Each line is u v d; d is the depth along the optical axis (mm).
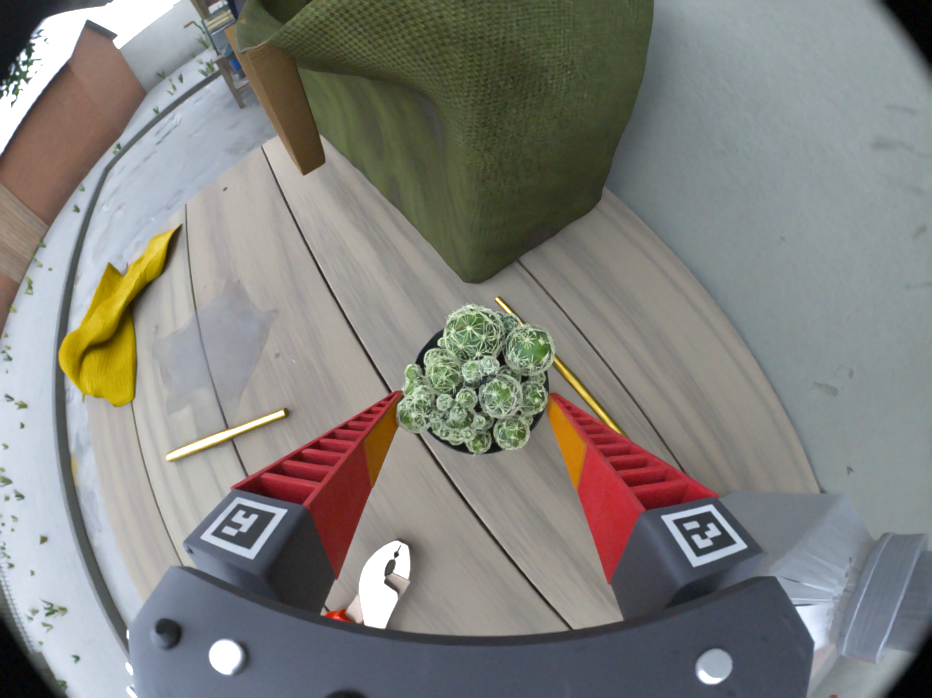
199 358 232
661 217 262
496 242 199
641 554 54
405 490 202
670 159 210
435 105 146
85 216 1522
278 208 284
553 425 143
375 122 239
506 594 178
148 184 1580
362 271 255
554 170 163
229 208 291
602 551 75
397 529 194
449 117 115
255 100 1807
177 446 206
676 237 260
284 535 51
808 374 179
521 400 142
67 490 704
